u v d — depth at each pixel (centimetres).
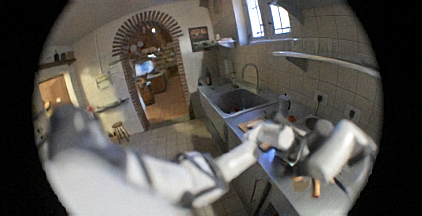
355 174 8.6
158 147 215.1
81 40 150.8
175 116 325.4
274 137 30.8
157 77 557.8
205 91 176.5
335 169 11.1
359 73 29.3
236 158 30.0
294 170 29.0
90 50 170.4
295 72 82.6
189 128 261.5
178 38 220.9
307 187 33.2
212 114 142.6
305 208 25.6
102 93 214.4
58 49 100.6
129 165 14.7
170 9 191.9
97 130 12.3
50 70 87.9
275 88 113.7
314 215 20.8
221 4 154.2
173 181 20.0
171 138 236.9
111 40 181.2
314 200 26.5
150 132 267.8
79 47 155.0
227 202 108.4
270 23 100.5
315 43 54.7
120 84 221.6
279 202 39.4
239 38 150.2
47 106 135.9
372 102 23.0
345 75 40.0
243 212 93.3
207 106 161.5
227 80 214.9
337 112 51.2
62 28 68.8
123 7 136.5
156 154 197.5
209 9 208.0
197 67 253.3
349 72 36.5
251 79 154.1
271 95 121.1
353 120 38.0
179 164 27.9
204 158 33.5
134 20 180.4
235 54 175.2
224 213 96.4
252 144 31.7
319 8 37.4
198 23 218.0
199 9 205.7
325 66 53.5
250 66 147.2
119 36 184.1
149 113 374.3
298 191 33.7
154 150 208.3
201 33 227.0
